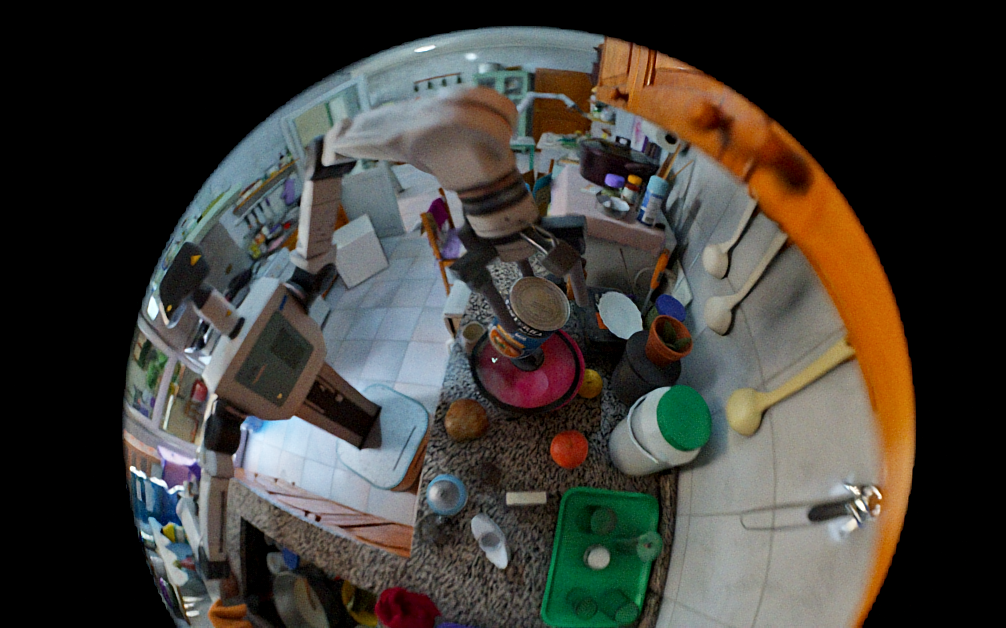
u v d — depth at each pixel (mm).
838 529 116
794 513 206
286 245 1166
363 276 1910
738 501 342
